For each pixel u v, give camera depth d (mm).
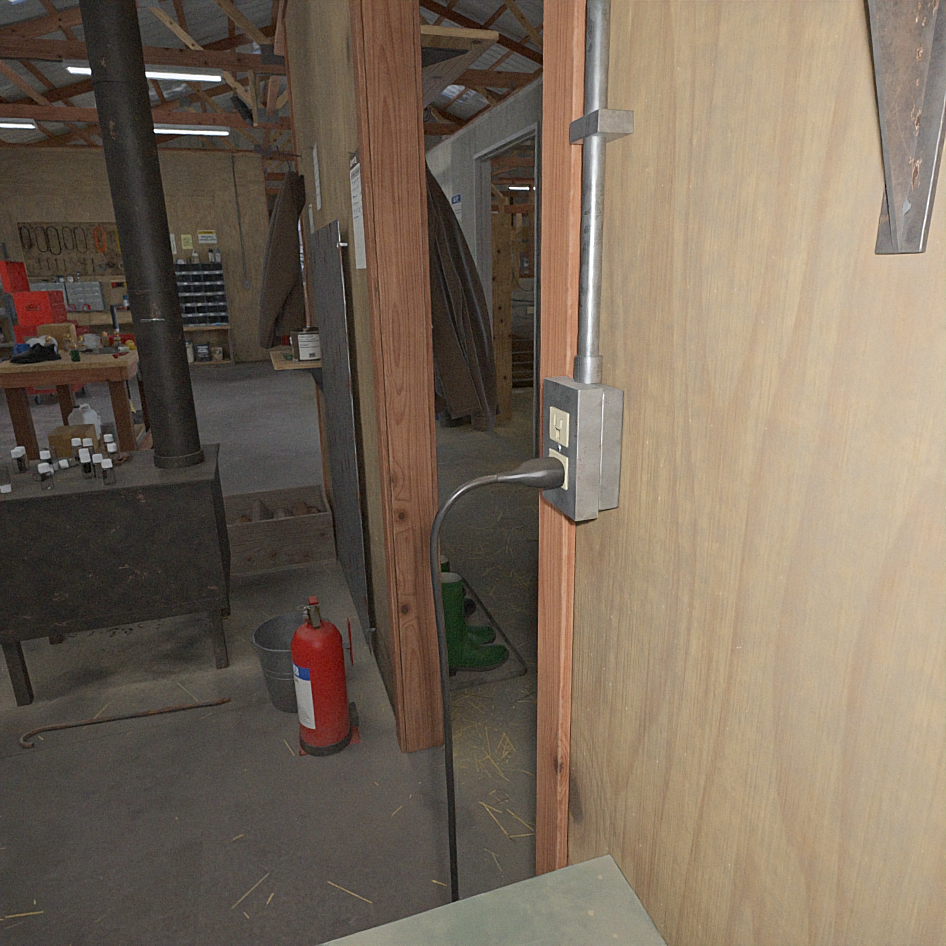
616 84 520
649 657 568
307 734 1917
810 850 410
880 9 268
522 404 6844
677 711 536
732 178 410
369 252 1530
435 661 1879
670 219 473
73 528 2080
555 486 579
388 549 1748
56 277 9353
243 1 8746
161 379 2184
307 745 1927
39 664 2424
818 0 337
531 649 2449
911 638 327
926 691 322
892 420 324
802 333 371
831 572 370
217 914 1461
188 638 2575
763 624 428
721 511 455
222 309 10153
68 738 2031
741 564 442
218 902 1489
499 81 6446
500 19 10493
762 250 393
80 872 1572
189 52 5609
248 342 10403
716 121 418
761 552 422
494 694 2195
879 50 273
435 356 1859
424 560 1781
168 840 1656
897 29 273
